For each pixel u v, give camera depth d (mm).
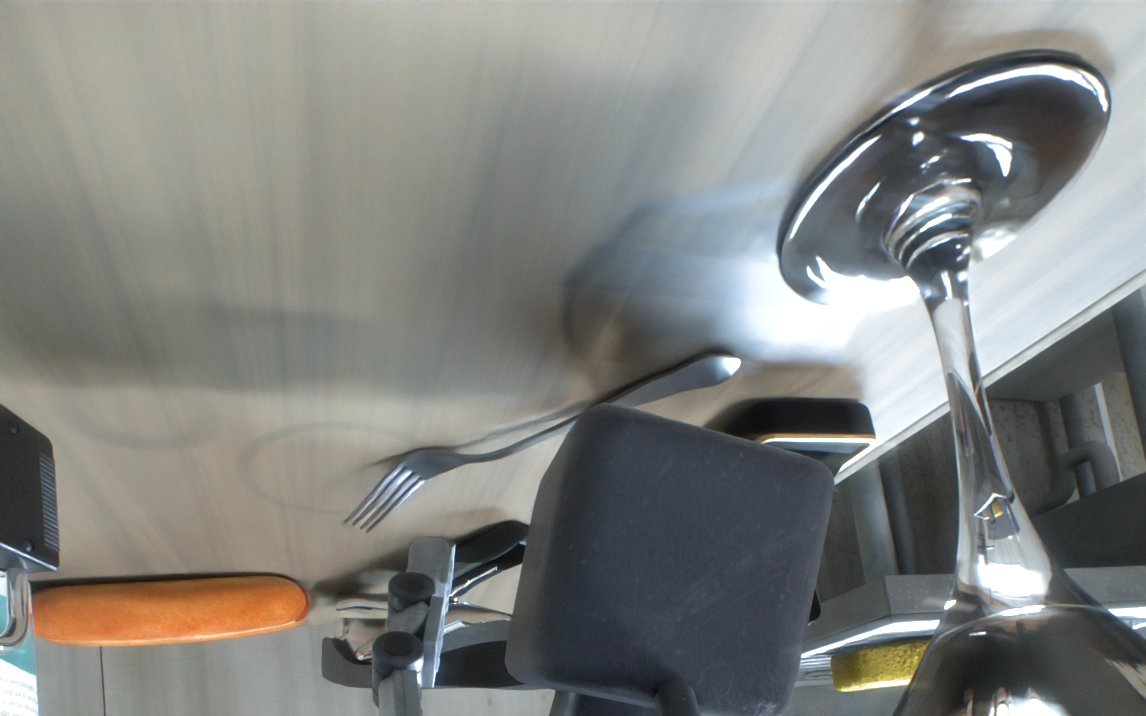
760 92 148
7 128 136
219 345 206
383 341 213
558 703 76
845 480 1608
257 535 346
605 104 147
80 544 331
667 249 190
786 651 59
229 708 1176
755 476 58
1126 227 203
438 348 219
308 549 372
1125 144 174
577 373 242
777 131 158
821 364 255
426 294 195
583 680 57
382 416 254
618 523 56
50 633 370
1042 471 1789
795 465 58
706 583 57
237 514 319
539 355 229
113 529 319
